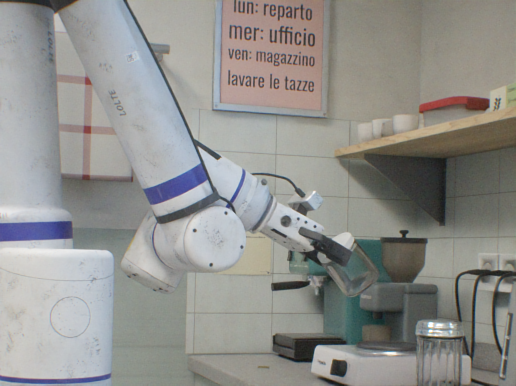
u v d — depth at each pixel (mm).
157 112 1407
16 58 1438
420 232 2576
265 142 2457
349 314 2311
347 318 2313
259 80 2438
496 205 2230
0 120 1437
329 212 2515
